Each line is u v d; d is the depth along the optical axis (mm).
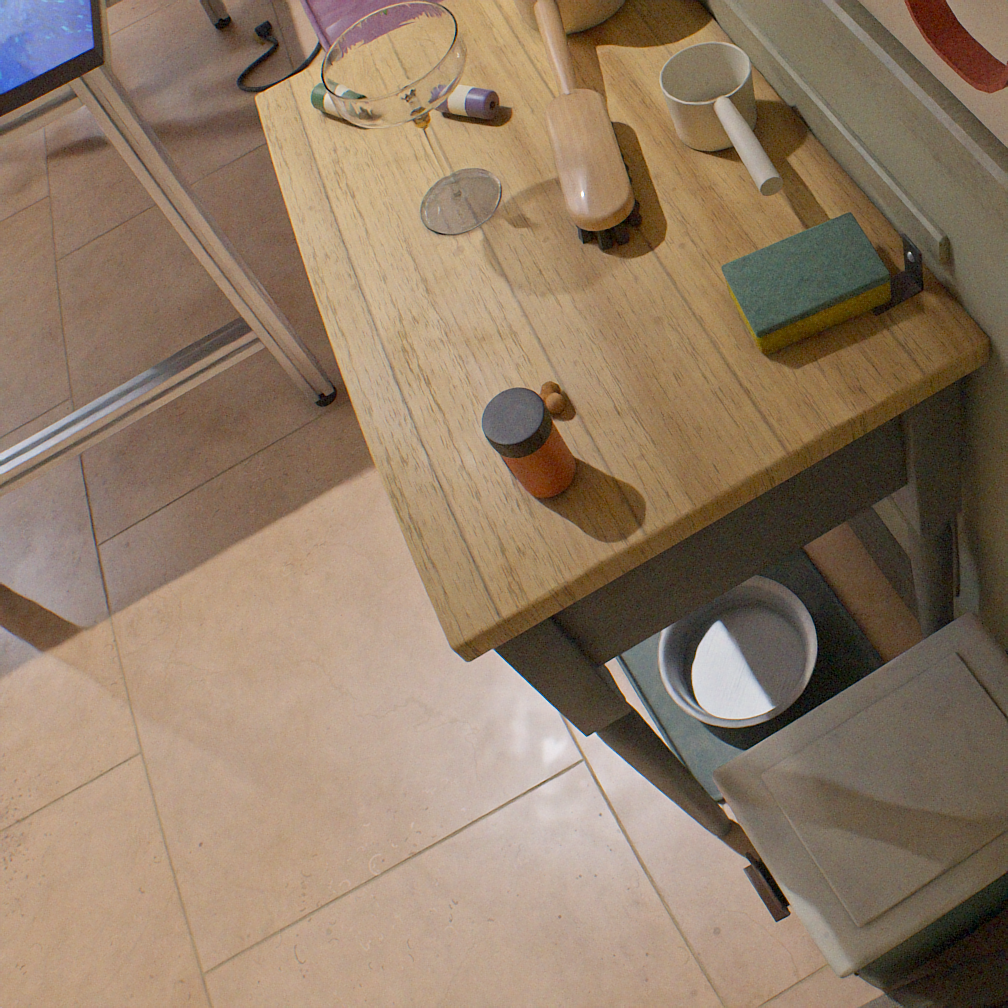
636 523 699
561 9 941
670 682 1358
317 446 1623
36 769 1305
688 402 751
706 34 966
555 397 737
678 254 824
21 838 1251
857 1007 1088
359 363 771
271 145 906
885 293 783
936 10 459
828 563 1519
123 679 1389
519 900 1250
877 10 676
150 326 1761
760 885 974
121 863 1239
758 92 922
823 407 748
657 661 1433
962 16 587
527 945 1218
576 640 777
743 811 963
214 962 1176
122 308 1786
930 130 655
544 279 813
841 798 967
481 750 1360
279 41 2201
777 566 1513
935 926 987
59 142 2054
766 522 821
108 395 1415
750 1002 1190
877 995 1197
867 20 683
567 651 756
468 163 884
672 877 1275
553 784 1338
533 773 1345
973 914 1092
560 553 687
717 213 846
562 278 813
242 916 1211
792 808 961
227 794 1303
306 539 1531
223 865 1247
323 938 1204
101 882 1223
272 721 1367
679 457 727
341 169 885
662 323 788
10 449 1360
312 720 1372
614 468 722
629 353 774
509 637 677
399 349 778
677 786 1077
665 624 839
